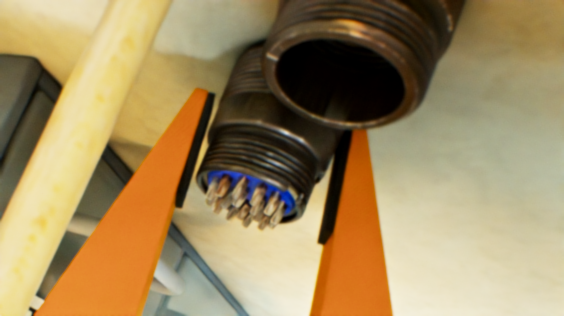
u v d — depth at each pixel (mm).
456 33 108
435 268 216
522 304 215
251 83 126
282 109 122
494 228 170
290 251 264
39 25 164
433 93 126
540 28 99
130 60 61
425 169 155
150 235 122
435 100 127
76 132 59
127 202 126
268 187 128
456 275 214
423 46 89
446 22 92
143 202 126
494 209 160
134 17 60
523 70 109
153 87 172
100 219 205
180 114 137
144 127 200
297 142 124
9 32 175
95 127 60
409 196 172
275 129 122
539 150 129
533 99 115
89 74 59
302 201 128
